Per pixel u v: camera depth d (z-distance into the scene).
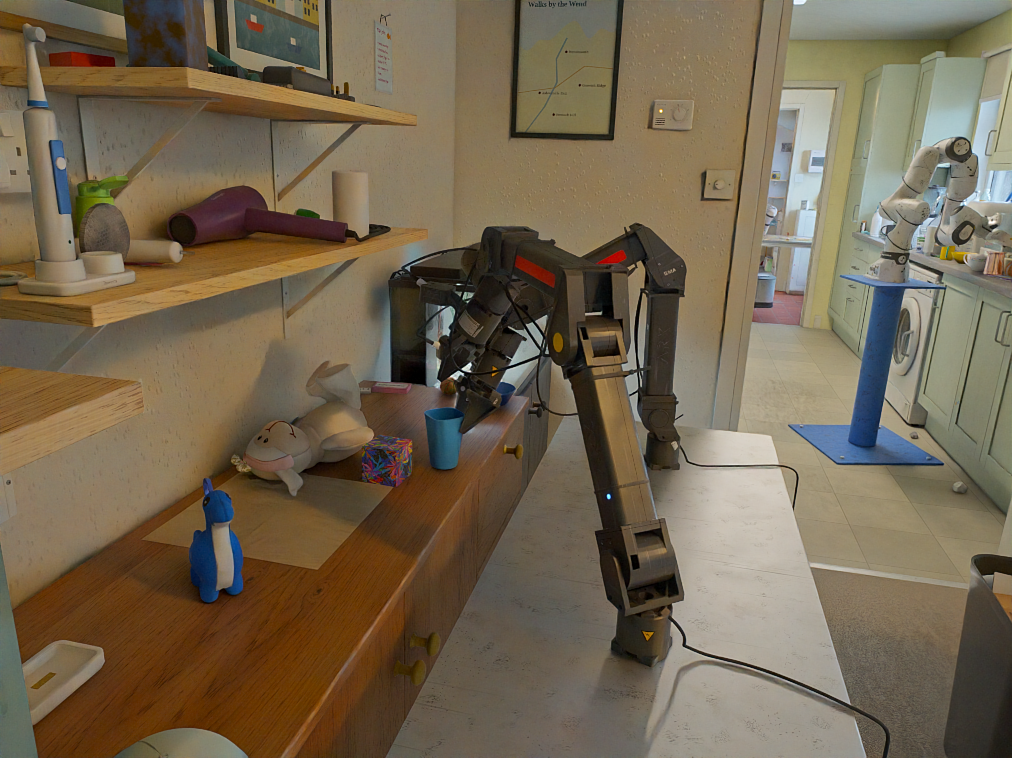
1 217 0.835
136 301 0.691
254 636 0.844
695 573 1.011
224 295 1.266
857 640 2.197
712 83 2.213
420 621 1.084
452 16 2.297
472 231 2.505
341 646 0.832
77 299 0.662
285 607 0.900
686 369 2.461
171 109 1.091
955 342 3.615
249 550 1.026
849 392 4.716
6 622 0.535
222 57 1.040
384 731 0.972
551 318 0.881
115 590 0.923
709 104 2.231
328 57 1.520
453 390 1.735
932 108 5.176
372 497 1.200
